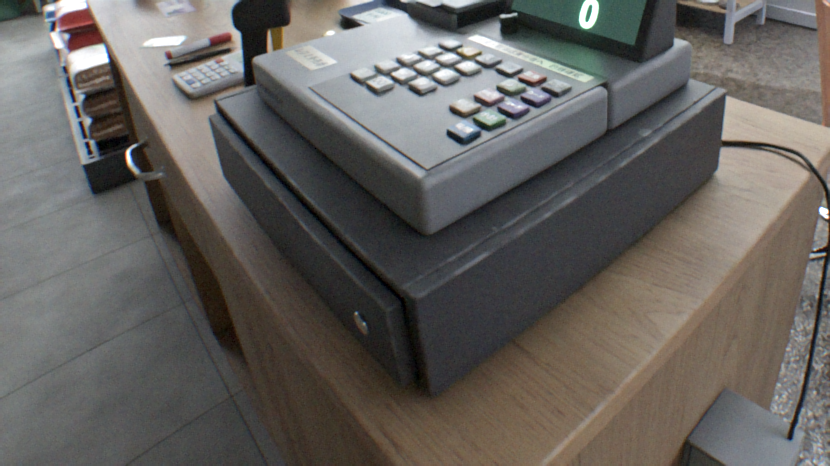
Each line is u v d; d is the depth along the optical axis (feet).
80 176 6.466
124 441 3.497
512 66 1.850
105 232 5.515
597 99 1.711
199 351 4.212
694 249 1.775
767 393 2.766
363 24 3.672
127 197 6.129
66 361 4.051
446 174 1.324
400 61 1.911
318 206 1.422
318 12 4.094
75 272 4.942
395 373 1.223
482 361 1.342
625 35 1.964
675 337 1.463
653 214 1.847
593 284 1.639
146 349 4.185
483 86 1.743
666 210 1.913
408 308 1.162
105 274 4.942
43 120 7.792
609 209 1.633
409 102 1.638
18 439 3.536
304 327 1.436
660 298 1.577
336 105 1.610
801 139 2.398
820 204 2.506
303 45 2.064
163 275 4.997
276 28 2.415
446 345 1.232
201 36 3.605
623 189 1.668
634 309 1.539
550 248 1.457
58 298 4.636
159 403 3.754
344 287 1.295
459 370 1.283
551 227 1.441
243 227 1.823
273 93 1.843
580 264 1.581
